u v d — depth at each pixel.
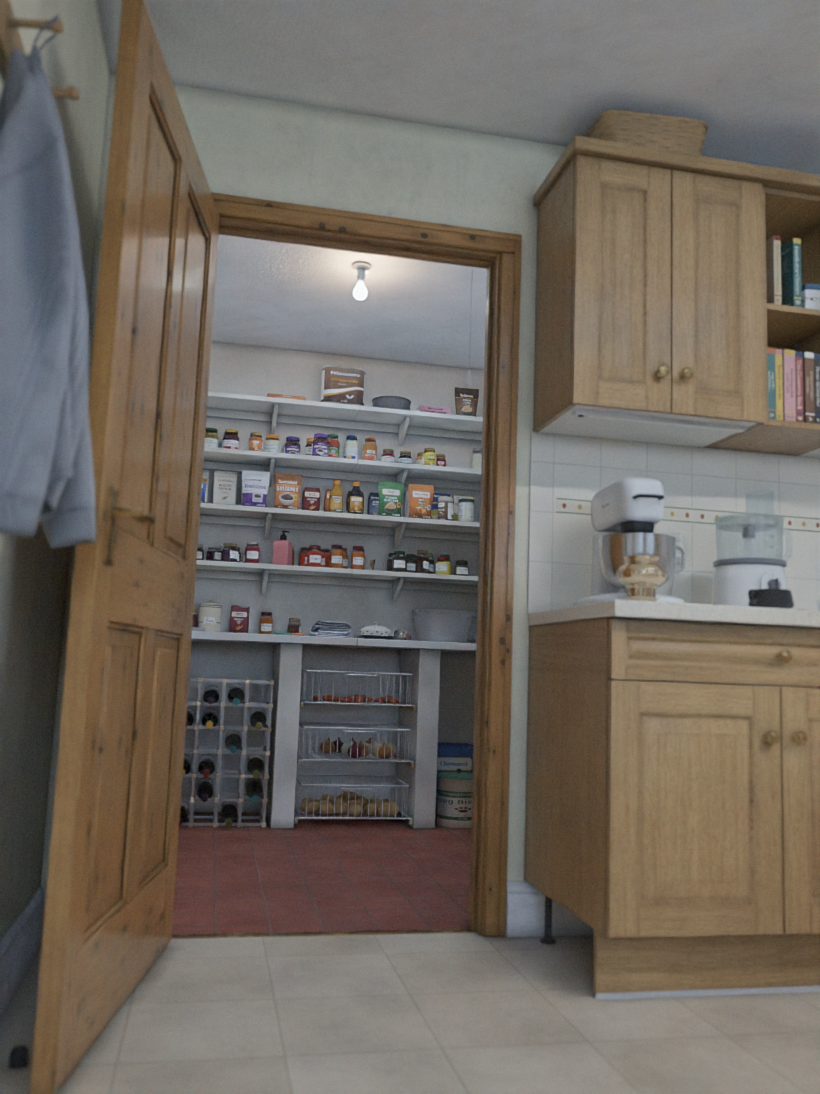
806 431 2.690
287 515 4.651
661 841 2.129
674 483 2.879
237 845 3.757
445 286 4.052
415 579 4.801
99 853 1.753
